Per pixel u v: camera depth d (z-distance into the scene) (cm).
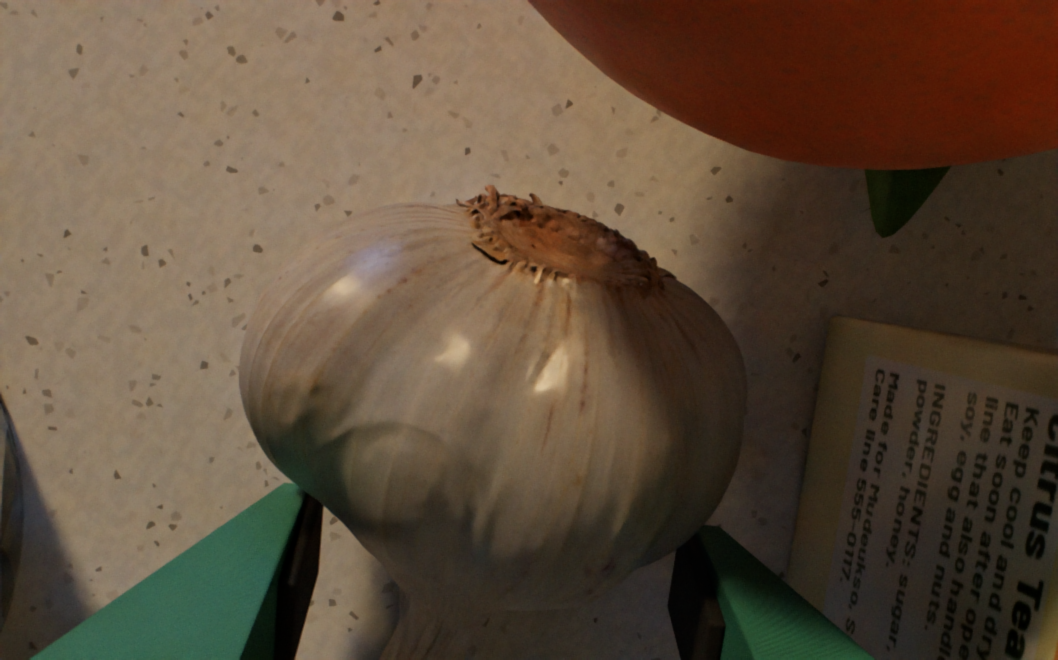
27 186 20.1
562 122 21.9
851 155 14.7
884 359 21.2
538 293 17.5
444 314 17.1
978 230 23.8
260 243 21.1
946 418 19.3
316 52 20.8
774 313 23.2
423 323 17.0
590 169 22.1
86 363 20.7
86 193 20.3
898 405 20.7
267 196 21.0
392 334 16.9
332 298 16.8
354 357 16.8
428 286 17.1
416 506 17.3
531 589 18.0
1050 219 24.1
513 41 21.5
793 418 23.5
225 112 20.6
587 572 17.8
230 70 20.6
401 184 21.4
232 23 20.5
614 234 19.2
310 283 17.0
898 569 20.1
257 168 20.9
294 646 18.1
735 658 17.5
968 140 14.2
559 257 18.7
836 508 22.3
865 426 21.7
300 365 16.9
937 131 13.9
